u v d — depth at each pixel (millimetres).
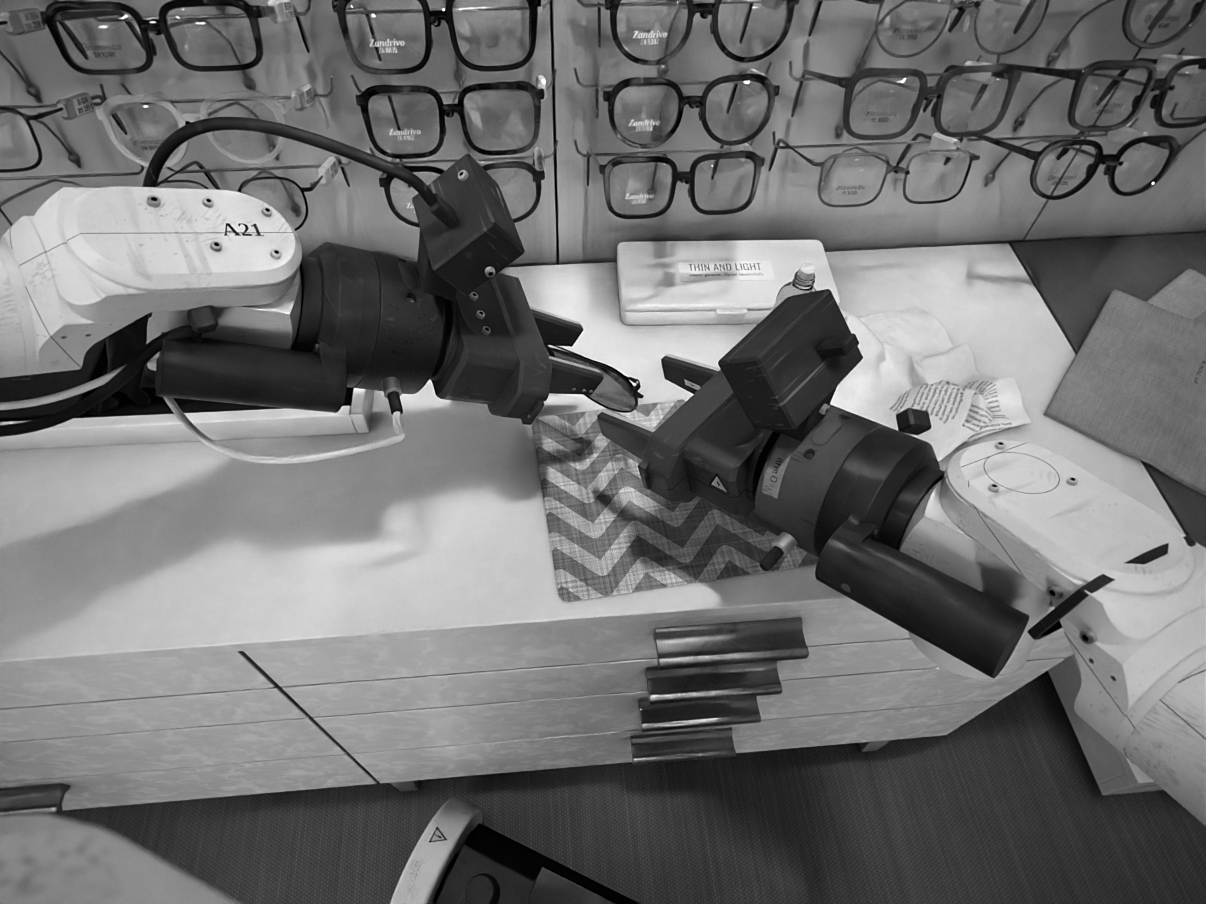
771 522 449
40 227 352
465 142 711
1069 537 327
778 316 406
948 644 356
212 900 70
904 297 817
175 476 677
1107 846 1203
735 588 620
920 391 705
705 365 537
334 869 1173
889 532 402
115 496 664
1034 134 761
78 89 646
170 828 1203
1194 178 823
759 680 721
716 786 1247
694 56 666
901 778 1258
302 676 666
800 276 697
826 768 1265
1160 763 302
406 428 710
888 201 814
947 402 685
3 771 833
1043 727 1307
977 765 1271
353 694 717
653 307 765
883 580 375
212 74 645
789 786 1249
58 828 72
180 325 414
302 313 432
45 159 695
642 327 788
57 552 632
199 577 621
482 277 440
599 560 631
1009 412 718
